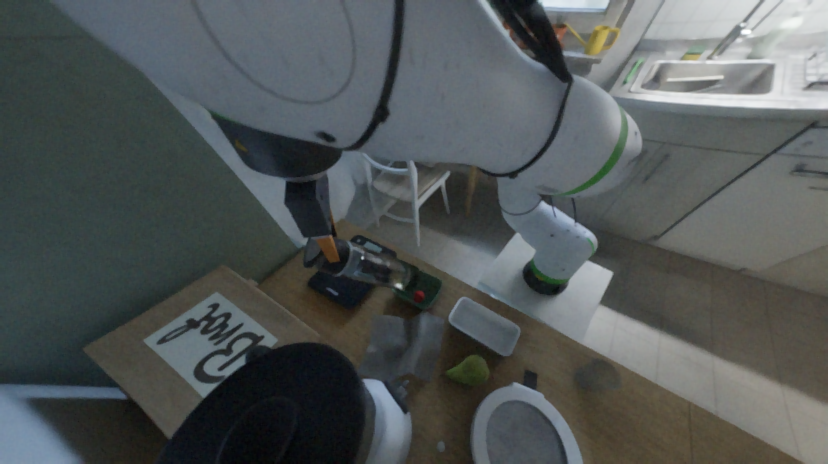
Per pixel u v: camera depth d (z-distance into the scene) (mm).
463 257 1861
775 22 1441
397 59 109
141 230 499
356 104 115
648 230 1762
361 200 1848
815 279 1627
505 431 470
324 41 94
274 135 224
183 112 934
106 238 474
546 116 210
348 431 213
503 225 2048
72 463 408
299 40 91
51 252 445
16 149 393
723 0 1452
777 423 1309
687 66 1503
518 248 983
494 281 896
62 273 462
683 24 1534
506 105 173
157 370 456
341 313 662
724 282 1718
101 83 413
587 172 292
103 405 524
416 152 163
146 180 476
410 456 491
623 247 1893
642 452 500
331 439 210
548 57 180
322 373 238
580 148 253
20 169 400
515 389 490
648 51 1625
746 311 1608
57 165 415
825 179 1284
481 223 2066
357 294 674
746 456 507
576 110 230
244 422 209
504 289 876
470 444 499
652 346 1479
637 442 507
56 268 456
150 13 78
